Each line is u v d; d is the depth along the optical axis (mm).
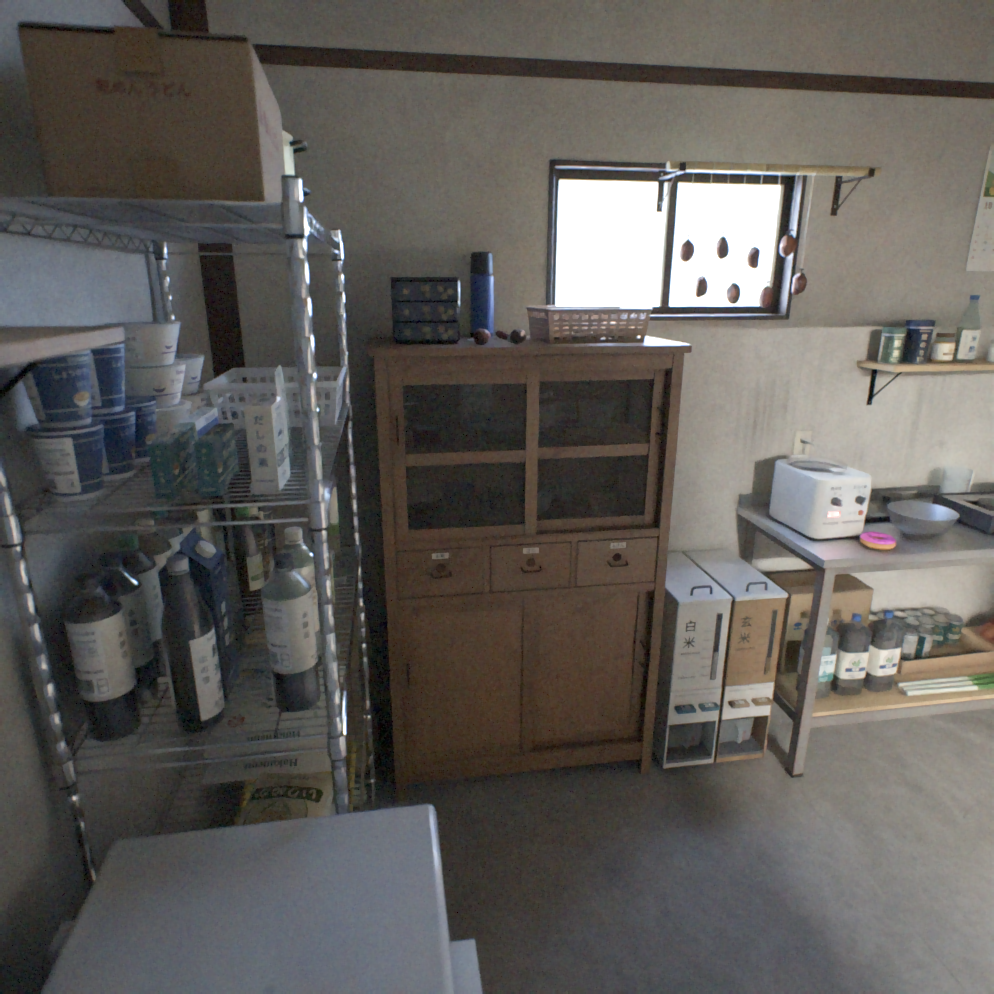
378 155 2091
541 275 2274
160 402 1286
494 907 1907
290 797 1331
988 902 1924
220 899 946
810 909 1902
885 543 2182
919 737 2627
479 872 2020
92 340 739
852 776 2418
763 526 2464
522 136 2138
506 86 2090
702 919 1871
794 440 2600
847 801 2300
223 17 1925
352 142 2069
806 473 2283
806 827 2190
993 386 2672
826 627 2239
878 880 1995
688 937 1820
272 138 1053
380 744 2583
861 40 2212
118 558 1126
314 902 942
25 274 1068
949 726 2693
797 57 2197
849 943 1804
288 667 1136
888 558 2159
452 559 2067
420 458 1967
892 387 2604
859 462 2680
